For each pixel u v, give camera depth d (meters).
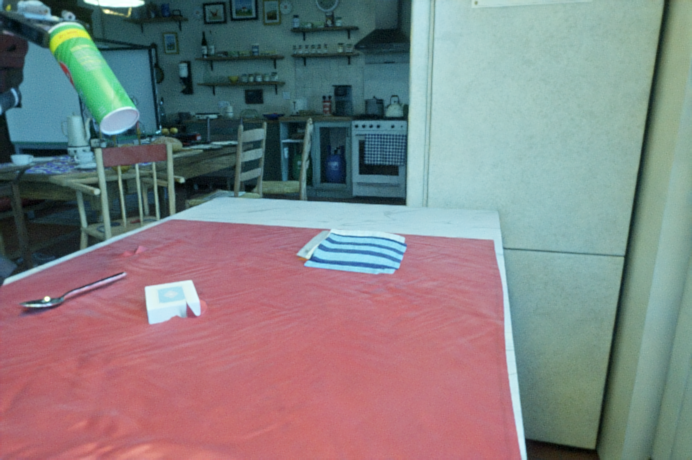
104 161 1.950
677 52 1.145
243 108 6.201
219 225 1.244
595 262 1.392
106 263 0.965
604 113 1.287
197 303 0.724
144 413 0.504
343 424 0.484
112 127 0.812
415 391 0.537
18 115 4.399
